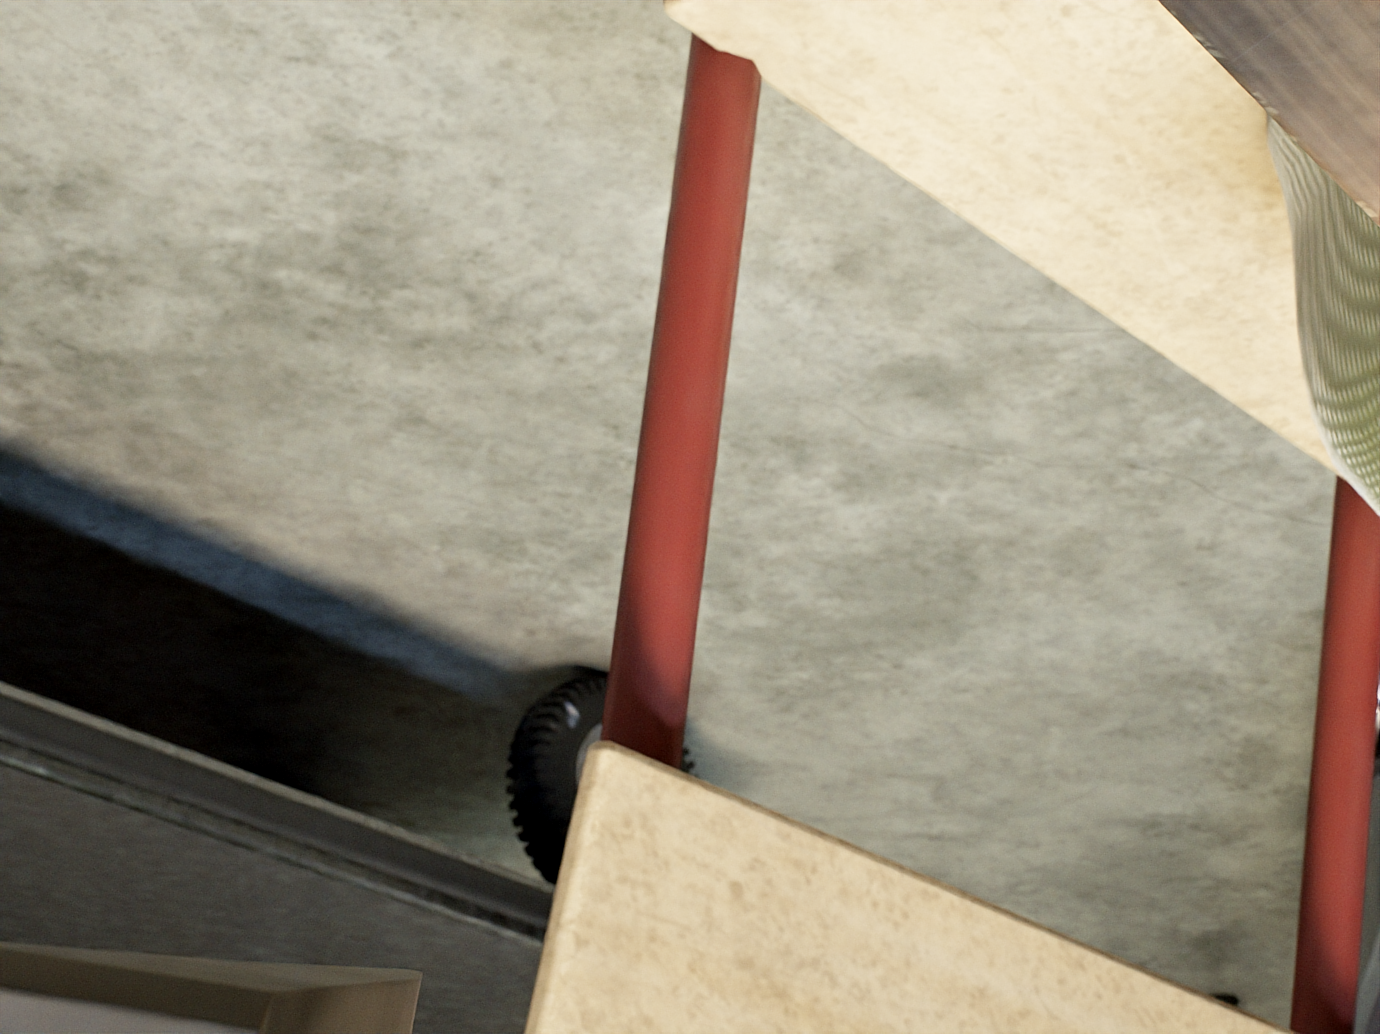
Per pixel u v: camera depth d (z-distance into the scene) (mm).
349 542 2052
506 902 1965
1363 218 669
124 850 1842
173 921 1985
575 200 1604
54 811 1776
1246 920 2778
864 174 1565
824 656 2208
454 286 1701
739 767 2449
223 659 2273
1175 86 726
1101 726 2318
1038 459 1877
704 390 689
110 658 2283
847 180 1571
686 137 716
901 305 1697
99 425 1896
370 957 2045
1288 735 2316
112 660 2287
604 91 1502
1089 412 1812
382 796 2562
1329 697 910
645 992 629
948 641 2169
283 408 1860
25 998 162
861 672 2235
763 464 1903
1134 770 2409
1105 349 1735
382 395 1836
